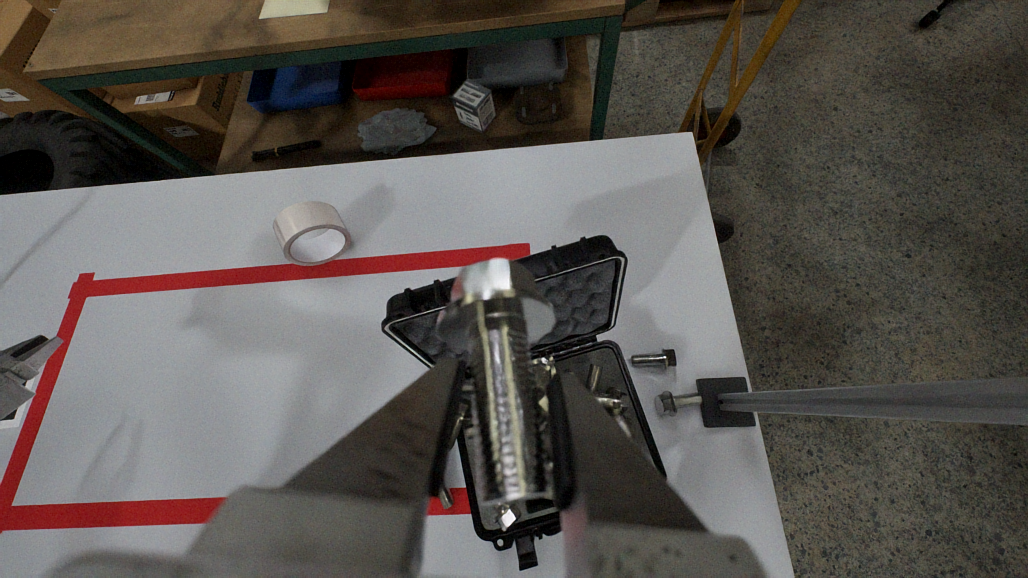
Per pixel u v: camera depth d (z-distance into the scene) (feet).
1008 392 0.537
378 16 2.056
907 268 4.150
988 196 4.332
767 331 4.070
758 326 4.096
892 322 3.980
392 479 0.195
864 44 5.207
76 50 2.207
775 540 1.378
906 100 4.851
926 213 4.335
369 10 2.079
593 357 1.447
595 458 0.233
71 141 3.558
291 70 3.745
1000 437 3.554
